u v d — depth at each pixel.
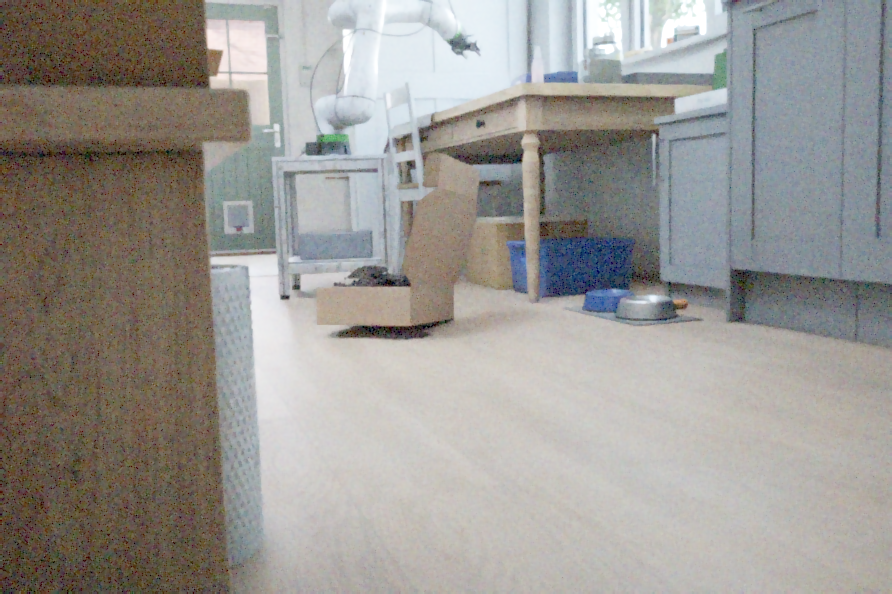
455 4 4.580
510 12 4.676
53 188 0.684
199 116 0.621
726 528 0.915
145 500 0.730
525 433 1.311
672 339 2.122
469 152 4.154
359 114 3.262
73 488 0.710
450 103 4.611
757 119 2.214
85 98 0.595
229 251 7.156
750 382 1.614
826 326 2.087
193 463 0.740
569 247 3.105
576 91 2.891
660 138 2.832
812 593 0.761
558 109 2.918
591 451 1.208
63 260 0.691
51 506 0.705
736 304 2.365
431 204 2.214
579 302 2.934
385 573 0.830
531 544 0.889
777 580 0.788
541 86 2.847
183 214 0.718
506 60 4.705
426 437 1.307
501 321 2.534
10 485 0.694
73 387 0.703
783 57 2.110
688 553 0.854
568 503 1.005
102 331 0.706
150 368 0.721
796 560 0.830
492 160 4.526
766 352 1.910
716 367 1.763
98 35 0.618
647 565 0.829
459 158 4.449
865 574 0.795
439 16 3.614
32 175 0.678
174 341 0.726
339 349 2.132
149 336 0.718
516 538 0.906
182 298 0.724
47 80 0.609
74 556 0.715
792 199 2.112
